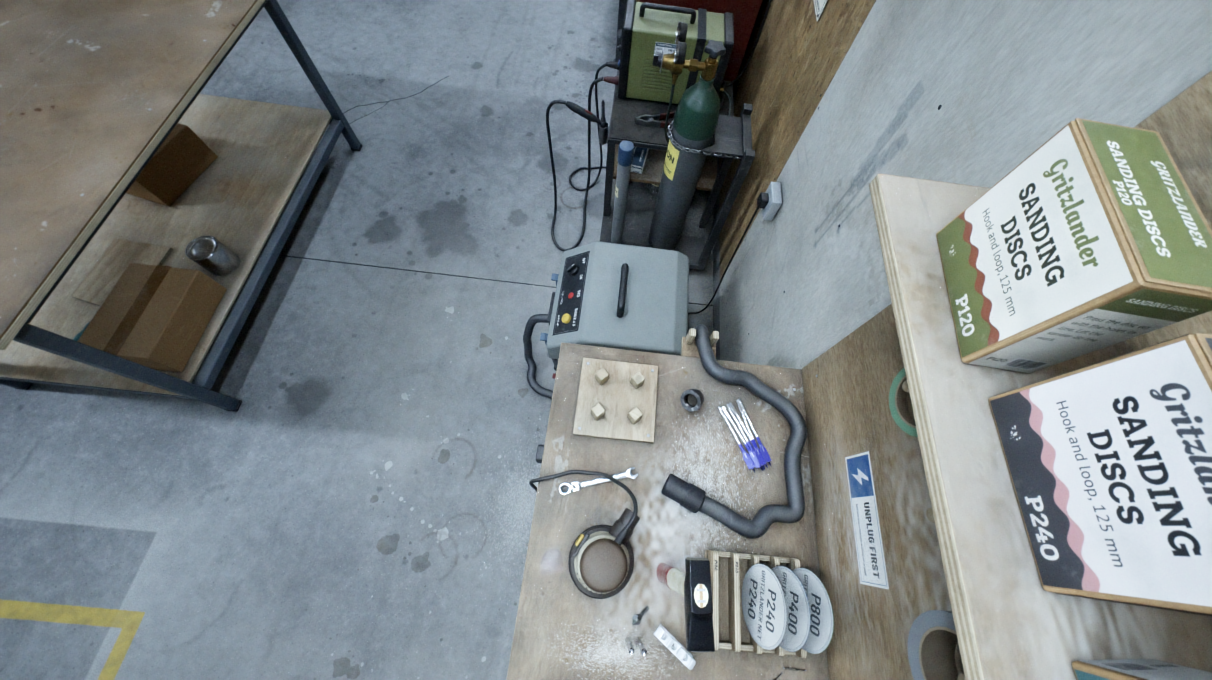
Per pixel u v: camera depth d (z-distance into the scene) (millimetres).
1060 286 294
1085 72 475
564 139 2466
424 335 1914
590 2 3022
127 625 1419
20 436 1623
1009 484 329
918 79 755
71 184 1174
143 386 1531
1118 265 261
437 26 2786
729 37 1535
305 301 1936
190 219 1822
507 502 1661
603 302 1406
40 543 1492
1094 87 464
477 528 1616
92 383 1521
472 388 1833
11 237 1096
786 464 911
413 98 2506
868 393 761
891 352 712
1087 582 272
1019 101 552
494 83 2610
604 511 868
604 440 926
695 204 2171
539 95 2598
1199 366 231
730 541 863
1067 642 288
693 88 1341
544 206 2259
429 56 2663
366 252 2063
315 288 1966
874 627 678
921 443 352
